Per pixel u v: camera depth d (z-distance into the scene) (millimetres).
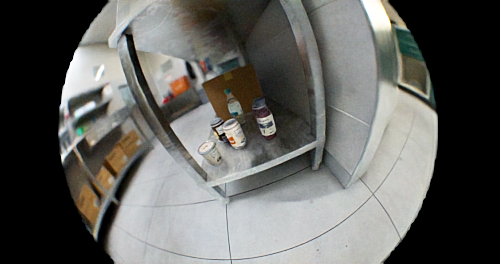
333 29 143
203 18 262
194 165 323
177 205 487
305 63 237
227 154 443
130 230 268
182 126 1947
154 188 659
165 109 2975
